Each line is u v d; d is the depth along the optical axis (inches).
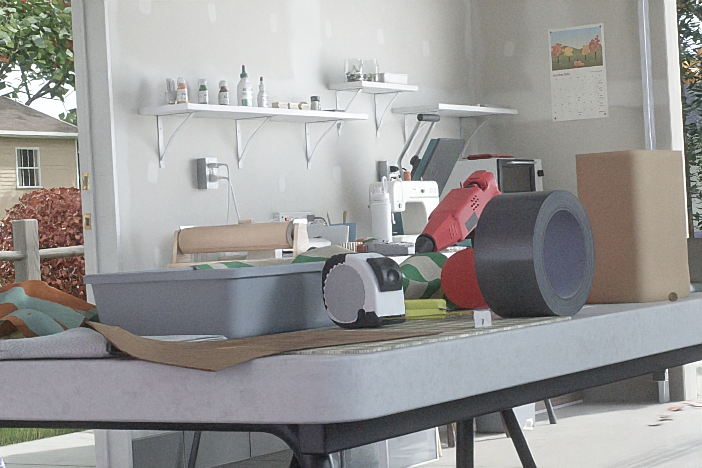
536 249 58.01
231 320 56.97
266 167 265.98
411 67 305.61
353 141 287.91
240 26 261.87
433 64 312.47
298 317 60.17
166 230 244.20
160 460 240.44
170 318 58.05
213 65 255.55
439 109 295.98
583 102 313.79
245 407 47.33
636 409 296.41
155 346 50.86
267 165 266.23
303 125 275.30
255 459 256.44
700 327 67.81
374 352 47.19
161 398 48.85
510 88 321.64
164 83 245.37
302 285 60.24
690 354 73.00
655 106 306.68
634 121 308.85
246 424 53.55
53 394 50.98
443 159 284.46
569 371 57.42
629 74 309.11
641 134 308.21
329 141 281.61
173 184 246.06
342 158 284.74
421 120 283.60
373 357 46.89
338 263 58.48
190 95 250.41
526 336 54.81
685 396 305.32
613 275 67.74
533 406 278.41
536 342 55.40
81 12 236.54
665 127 305.79
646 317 63.21
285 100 271.26
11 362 51.87
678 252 69.77
